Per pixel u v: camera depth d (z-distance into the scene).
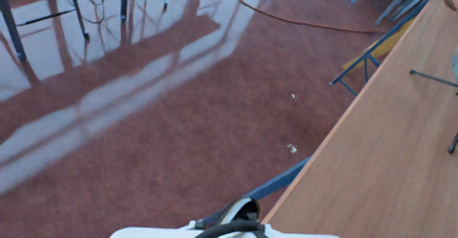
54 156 1.311
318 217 0.441
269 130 1.874
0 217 1.125
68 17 1.722
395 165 0.569
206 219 1.263
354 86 2.484
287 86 2.153
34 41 1.559
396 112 0.663
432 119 0.708
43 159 1.288
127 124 1.525
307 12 2.811
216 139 1.687
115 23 1.836
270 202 1.615
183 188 1.467
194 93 1.794
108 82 1.606
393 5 3.043
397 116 0.656
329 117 2.159
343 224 0.452
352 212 0.470
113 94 1.581
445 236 0.523
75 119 1.433
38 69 1.489
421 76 0.799
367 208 0.486
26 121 1.340
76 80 1.539
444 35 1.025
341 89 2.391
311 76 2.325
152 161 1.476
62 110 1.430
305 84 2.245
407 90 0.731
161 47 1.880
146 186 1.402
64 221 1.201
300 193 0.450
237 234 0.222
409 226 0.502
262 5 2.573
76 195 1.267
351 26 3.012
